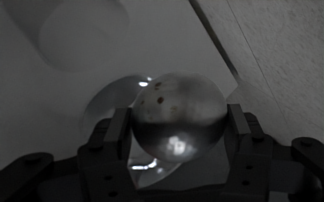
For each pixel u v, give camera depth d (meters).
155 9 0.455
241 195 0.111
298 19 0.367
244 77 0.629
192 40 0.516
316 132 0.585
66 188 0.137
